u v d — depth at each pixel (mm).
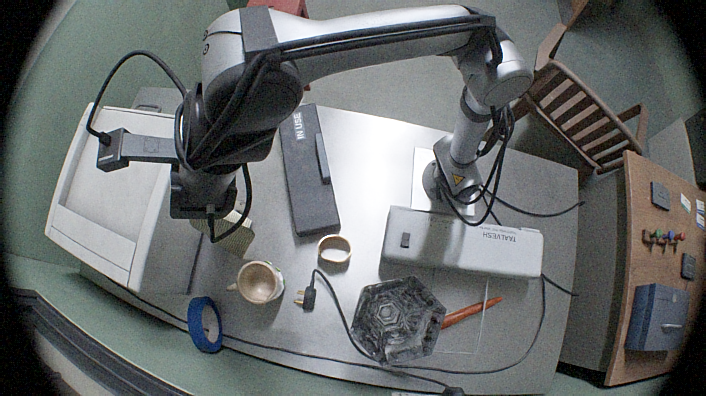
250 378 499
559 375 831
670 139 1335
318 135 676
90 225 479
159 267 518
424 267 660
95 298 556
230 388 421
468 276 676
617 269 723
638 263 638
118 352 359
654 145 1519
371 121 770
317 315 651
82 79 618
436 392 637
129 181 535
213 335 601
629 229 677
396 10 203
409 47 208
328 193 669
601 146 890
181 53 1089
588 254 903
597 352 688
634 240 656
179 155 229
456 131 451
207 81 174
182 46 1078
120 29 700
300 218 654
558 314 648
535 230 646
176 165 346
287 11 1218
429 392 632
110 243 471
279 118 212
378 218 708
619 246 739
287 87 185
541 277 660
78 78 600
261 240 691
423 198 712
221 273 669
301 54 169
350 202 716
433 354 630
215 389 395
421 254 604
